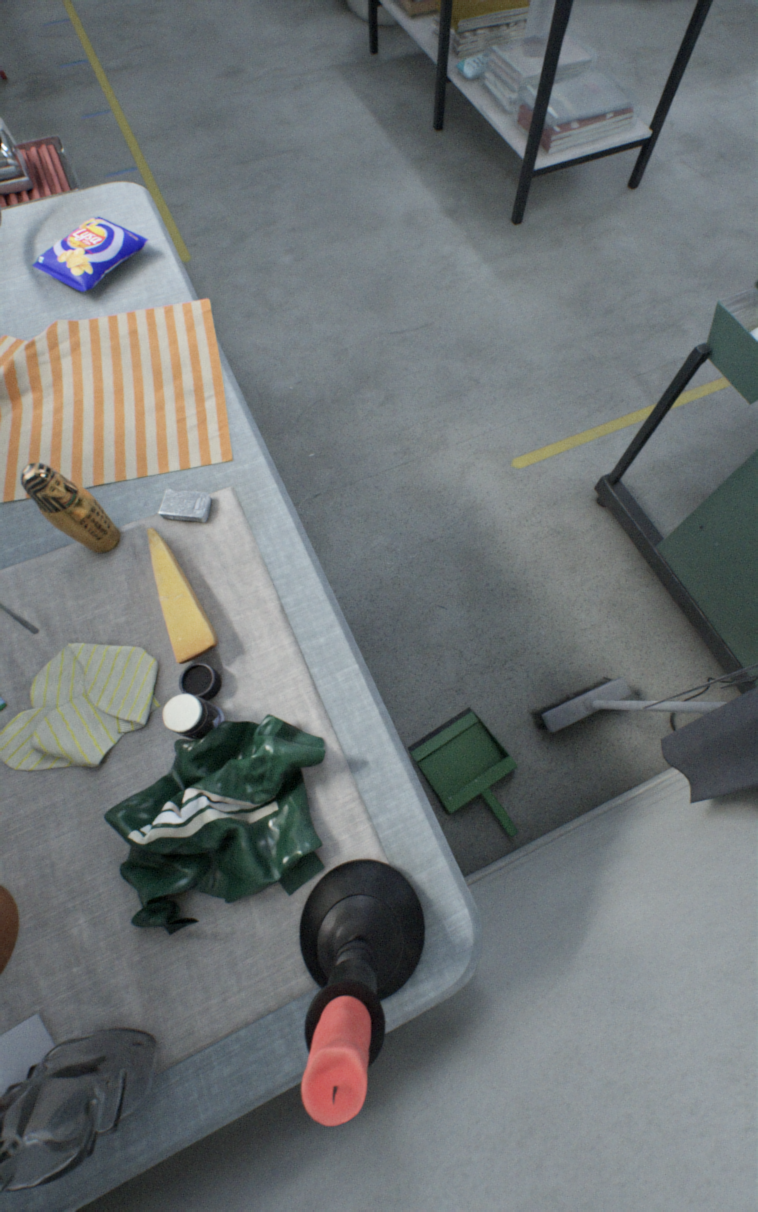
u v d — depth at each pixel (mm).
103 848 542
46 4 2997
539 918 815
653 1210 286
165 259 880
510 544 1703
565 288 2153
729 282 2173
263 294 2127
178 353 799
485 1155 385
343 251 2228
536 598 1632
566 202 2361
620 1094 380
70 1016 489
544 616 1610
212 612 641
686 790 1158
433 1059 554
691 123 2599
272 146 2504
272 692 604
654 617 1611
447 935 516
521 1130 392
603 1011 491
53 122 2565
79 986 498
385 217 2313
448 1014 641
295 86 2698
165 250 888
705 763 865
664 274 2188
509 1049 504
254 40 2865
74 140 2510
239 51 2822
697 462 1830
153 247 891
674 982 482
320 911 498
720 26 2957
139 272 867
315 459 1824
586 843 1125
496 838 1374
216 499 701
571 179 2424
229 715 594
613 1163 327
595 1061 428
